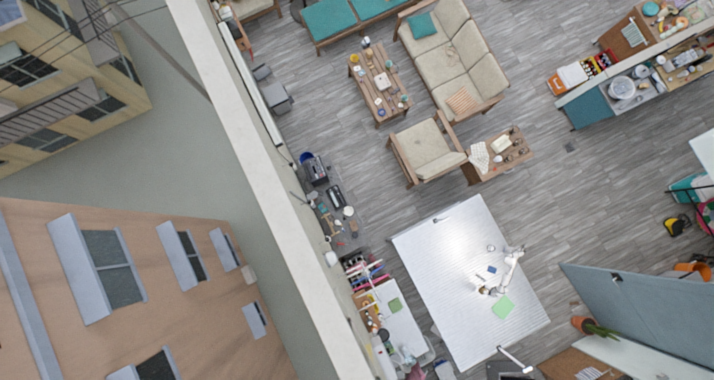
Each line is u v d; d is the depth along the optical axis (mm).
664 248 4597
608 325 4289
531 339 4458
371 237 4609
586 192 4684
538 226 4629
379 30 4956
